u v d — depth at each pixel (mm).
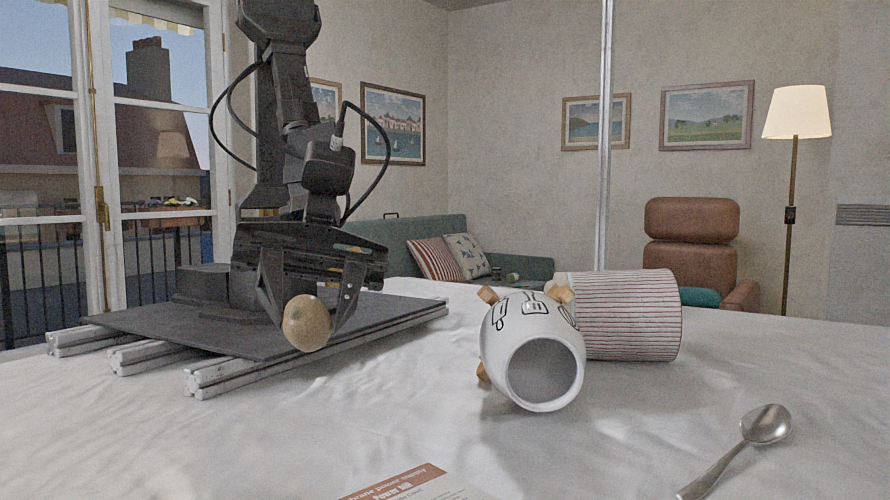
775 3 3597
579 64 4279
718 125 3820
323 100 3699
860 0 2492
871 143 2520
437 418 582
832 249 2554
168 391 654
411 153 4500
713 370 735
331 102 3758
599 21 4173
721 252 3459
